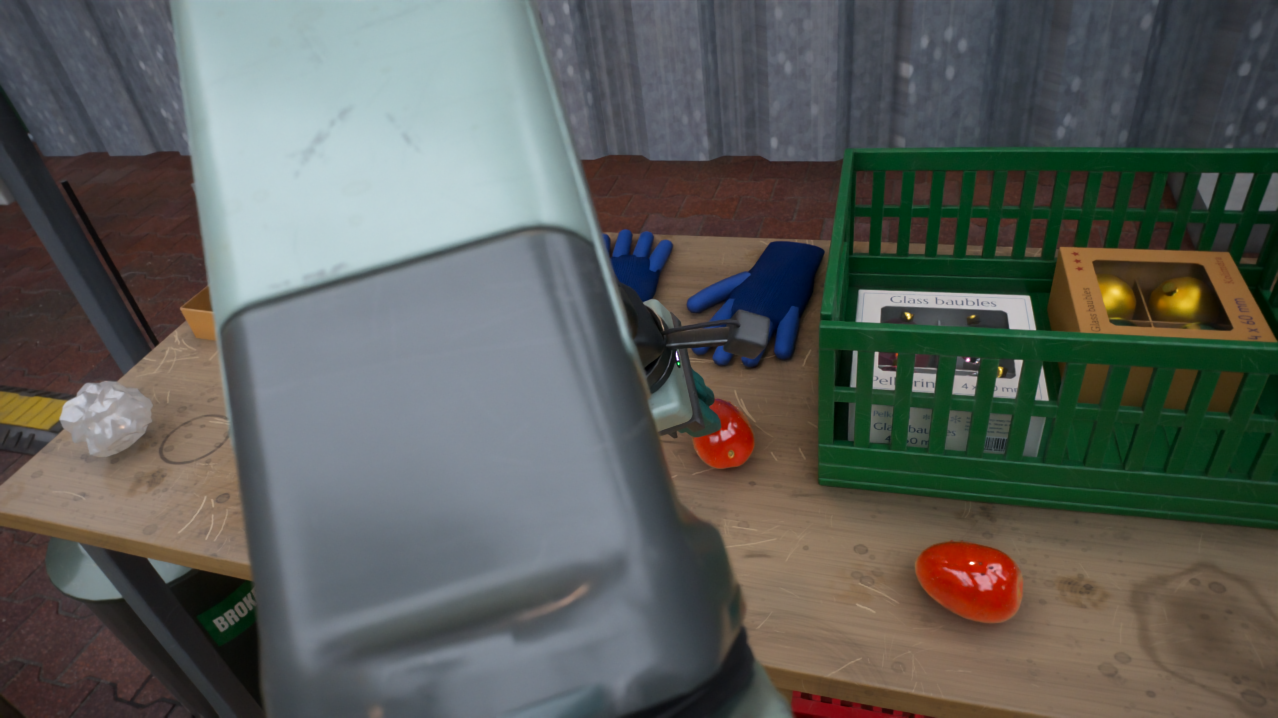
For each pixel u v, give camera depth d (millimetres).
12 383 2582
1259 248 2286
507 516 138
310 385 147
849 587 627
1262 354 531
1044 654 564
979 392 608
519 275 148
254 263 154
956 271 874
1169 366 554
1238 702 522
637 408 148
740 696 149
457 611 134
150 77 1208
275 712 135
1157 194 772
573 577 133
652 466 145
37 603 1848
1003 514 662
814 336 872
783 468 730
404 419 144
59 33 1206
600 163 3308
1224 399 690
